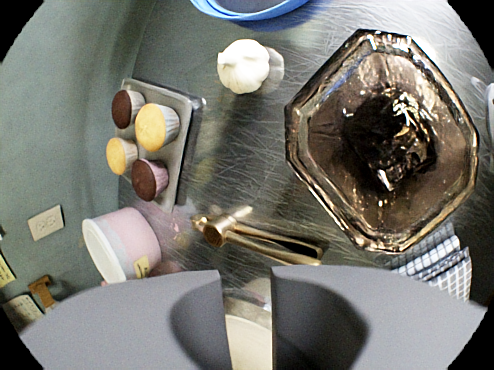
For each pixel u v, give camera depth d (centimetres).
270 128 25.8
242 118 27.1
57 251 45.4
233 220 31.2
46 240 40.6
